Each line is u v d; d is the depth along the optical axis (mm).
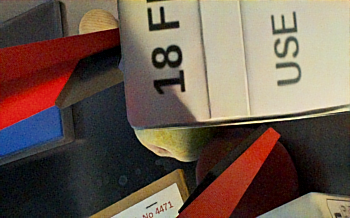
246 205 490
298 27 121
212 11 124
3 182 708
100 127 651
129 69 128
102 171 642
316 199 329
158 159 611
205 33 124
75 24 686
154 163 613
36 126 675
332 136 530
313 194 329
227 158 131
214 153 506
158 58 127
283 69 122
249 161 134
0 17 746
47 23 702
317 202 329
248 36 123
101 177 642
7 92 112
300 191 537
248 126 569
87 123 660
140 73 127
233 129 525
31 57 118
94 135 653
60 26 691
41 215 674
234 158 132
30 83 117
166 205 594
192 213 109
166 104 126
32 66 116
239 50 123
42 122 672
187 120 126
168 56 126
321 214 327
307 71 121
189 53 126
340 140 526
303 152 541
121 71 150
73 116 670
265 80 122
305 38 121
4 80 108
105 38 140
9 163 707
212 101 124
